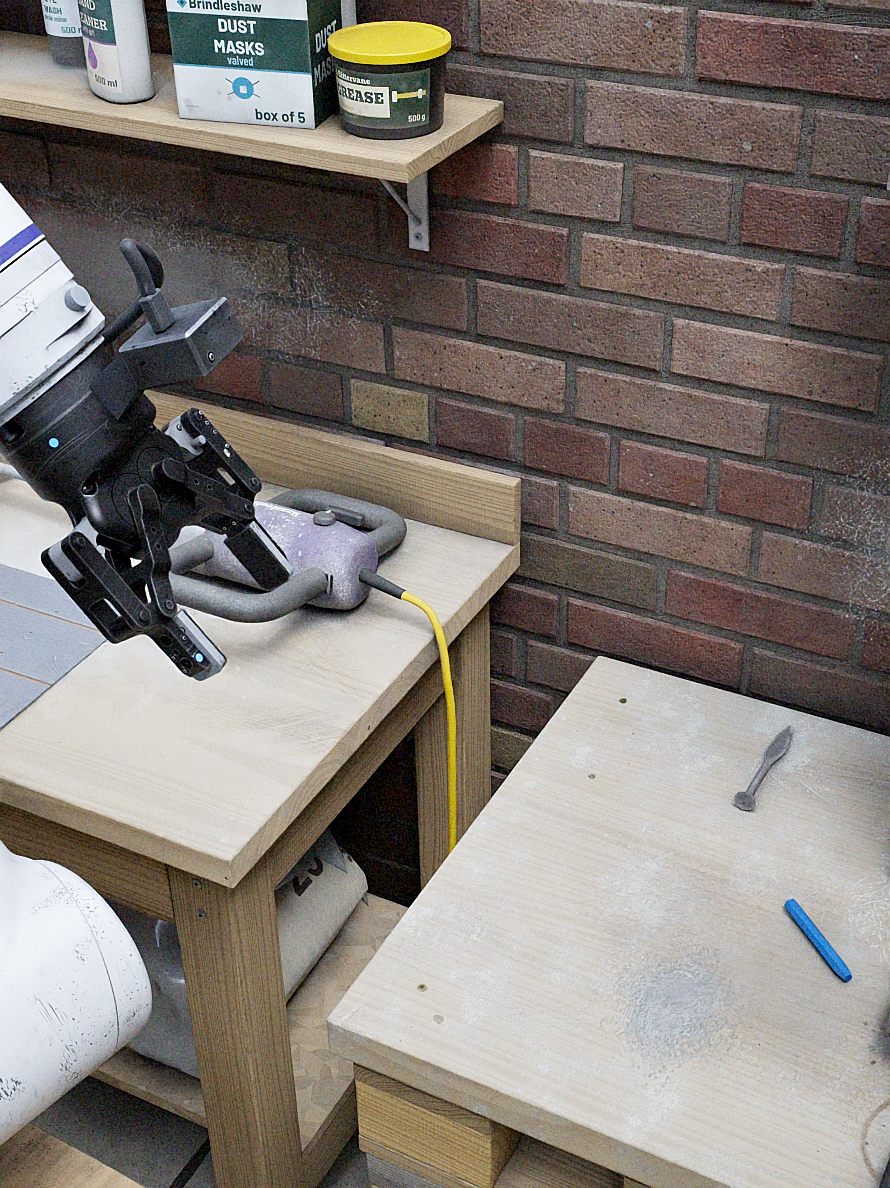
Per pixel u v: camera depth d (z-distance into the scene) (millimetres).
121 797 1488
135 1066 1923
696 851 1602
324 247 1803
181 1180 2034
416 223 1712
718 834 1622
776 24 1443
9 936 1145
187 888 1519
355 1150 2060
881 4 1397
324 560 1678
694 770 1704
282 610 1609
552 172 1619
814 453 1642
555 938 1508
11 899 1167
